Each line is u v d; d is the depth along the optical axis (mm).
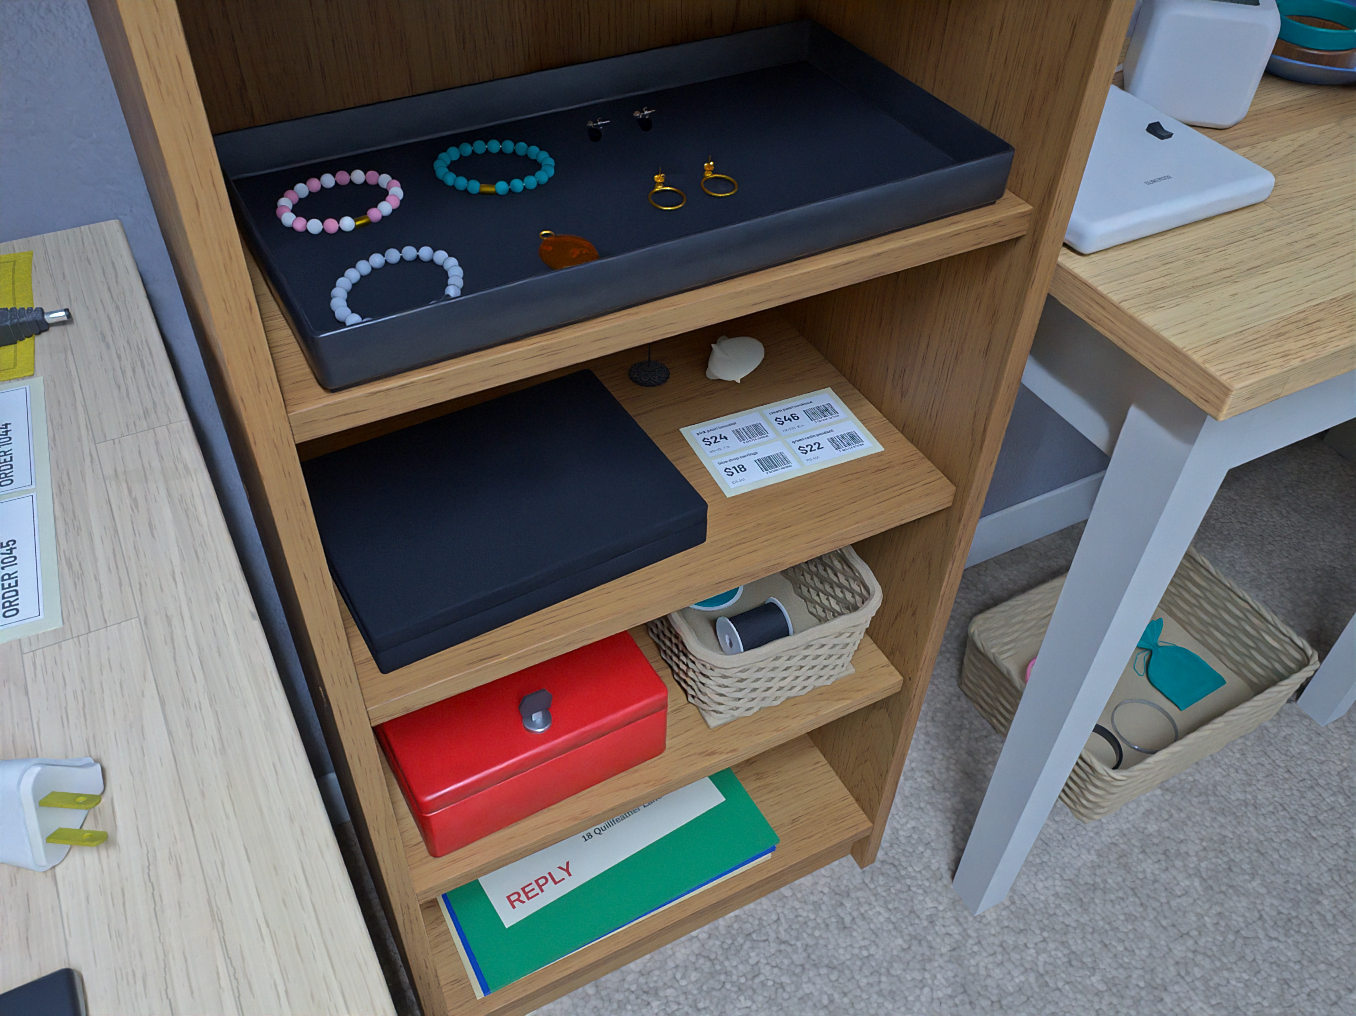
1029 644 1389
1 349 561
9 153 653
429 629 678
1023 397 1310
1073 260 724
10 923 354
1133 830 1221
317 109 692
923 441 836
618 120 708
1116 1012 1082
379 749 906
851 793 1142
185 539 474
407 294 565
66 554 466
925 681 966
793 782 1151
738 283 595
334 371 509
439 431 790
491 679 702
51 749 399
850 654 946
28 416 525
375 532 719
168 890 363
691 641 865
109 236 640
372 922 1126
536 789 844
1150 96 852
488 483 754
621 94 730
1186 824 1228
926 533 871
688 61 738
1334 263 729
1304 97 908
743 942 1121
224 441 844
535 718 827
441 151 673
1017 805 1009
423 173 653
